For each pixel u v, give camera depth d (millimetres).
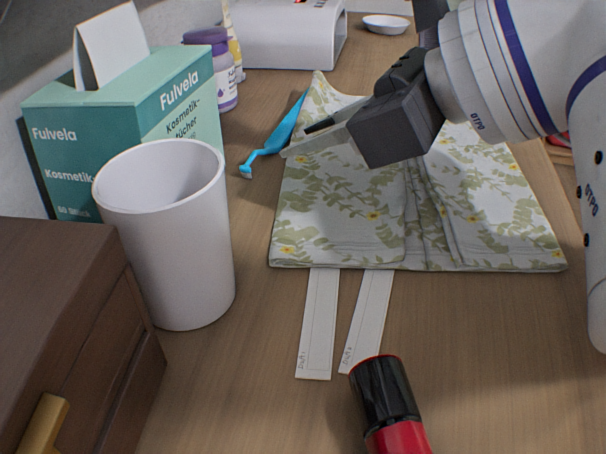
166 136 321
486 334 270
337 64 647
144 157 278
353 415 234
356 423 230
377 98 292
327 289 306
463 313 285
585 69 182
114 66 313
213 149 264
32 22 318
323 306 295
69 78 330
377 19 822
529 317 277
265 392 248
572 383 233
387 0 1354
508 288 299
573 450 198
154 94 295
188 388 250
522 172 413
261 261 331
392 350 267
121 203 276
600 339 158
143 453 216
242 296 306
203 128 376
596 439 200
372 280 311
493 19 225
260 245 345
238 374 258
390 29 762
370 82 589
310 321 286
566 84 204
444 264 318
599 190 168
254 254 337
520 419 221
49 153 324
